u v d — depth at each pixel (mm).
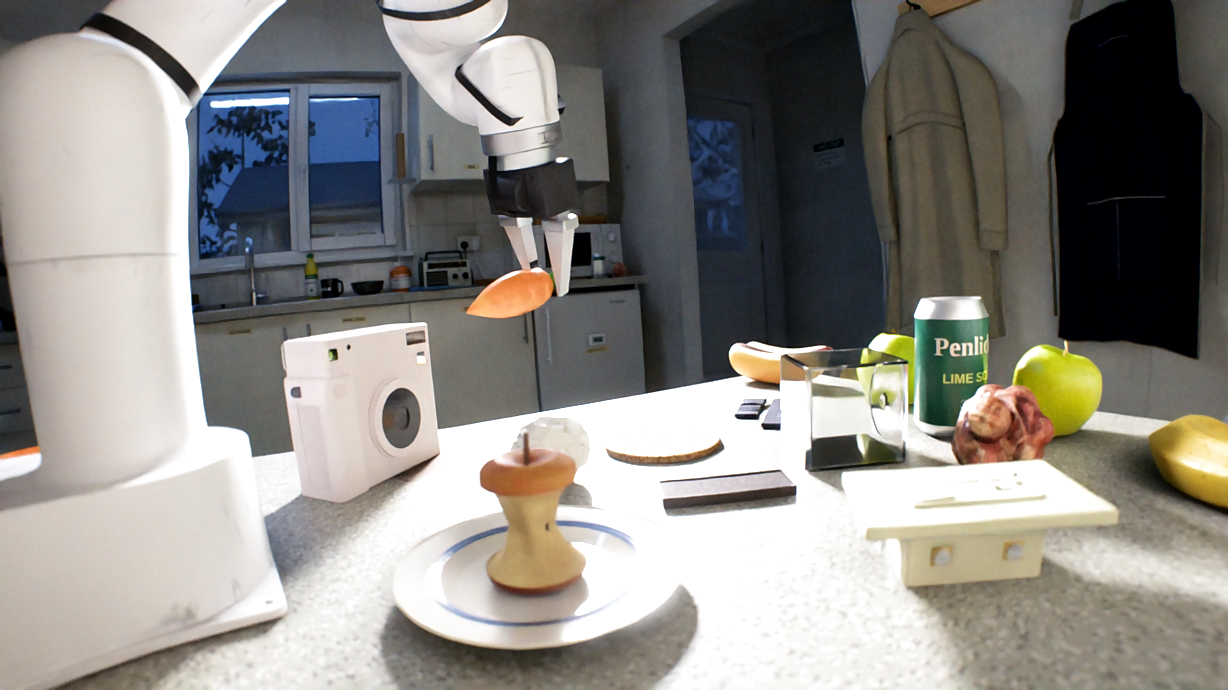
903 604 209
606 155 2856
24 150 175
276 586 241
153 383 211
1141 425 374
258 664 187
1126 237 1009
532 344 2438
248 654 193
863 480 262
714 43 3547
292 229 2503
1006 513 199
